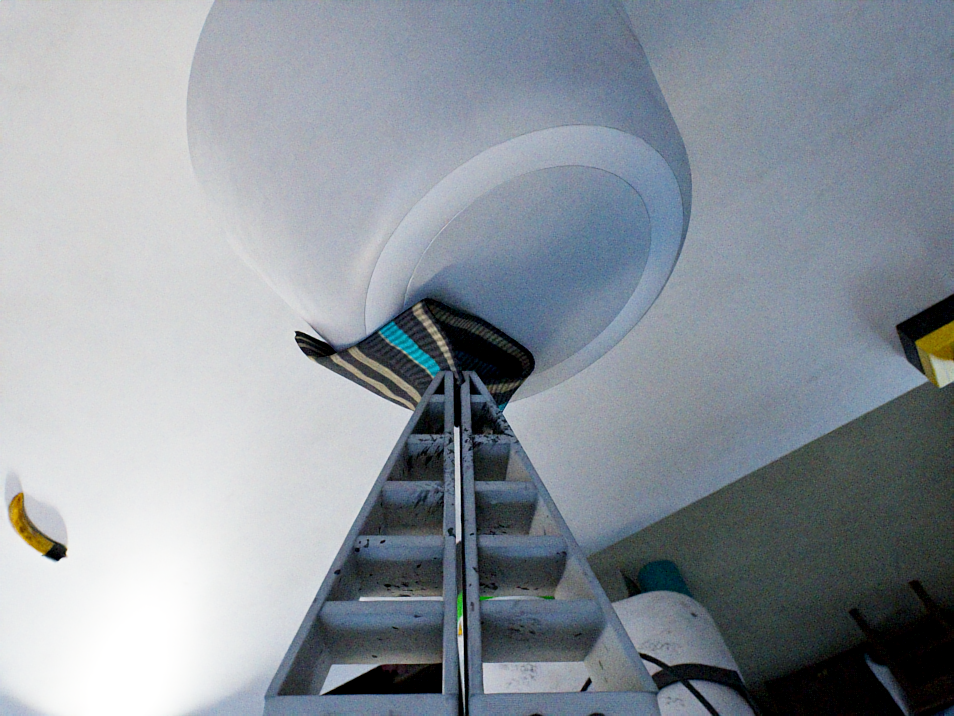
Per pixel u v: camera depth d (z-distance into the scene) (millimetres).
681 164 197
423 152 164
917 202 619
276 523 788
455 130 162
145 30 455
